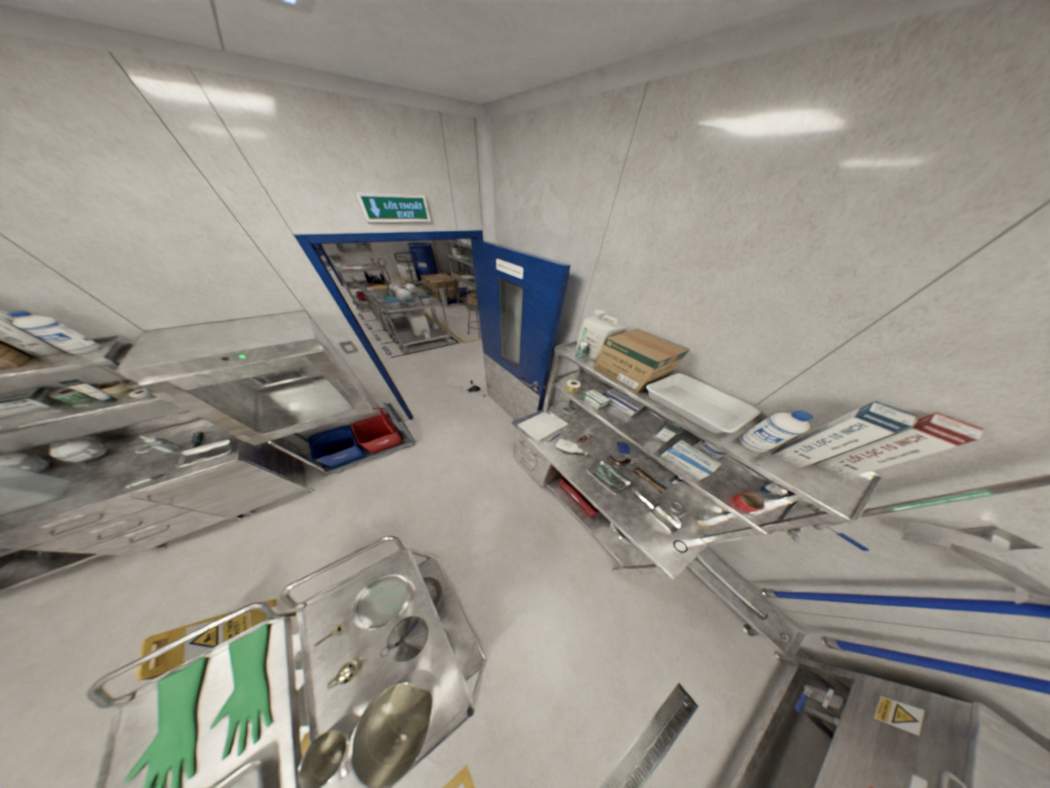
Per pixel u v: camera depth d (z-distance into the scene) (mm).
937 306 613
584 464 1589
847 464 806
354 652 943
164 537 1690
